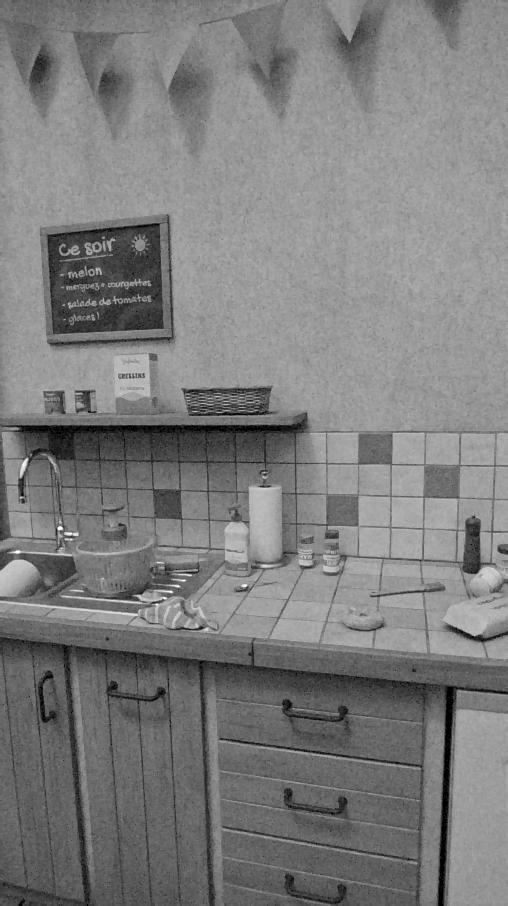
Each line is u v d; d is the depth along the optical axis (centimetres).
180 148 177.2
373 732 122.3
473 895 118.3
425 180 161.0
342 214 168.0
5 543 202.1
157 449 190.2
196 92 173.5
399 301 167.4
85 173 186.1
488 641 119.5
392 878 126.1
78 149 185.6
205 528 189.9
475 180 157.8
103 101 181.2
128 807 141.4
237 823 134.1
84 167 185.9
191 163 177.0
